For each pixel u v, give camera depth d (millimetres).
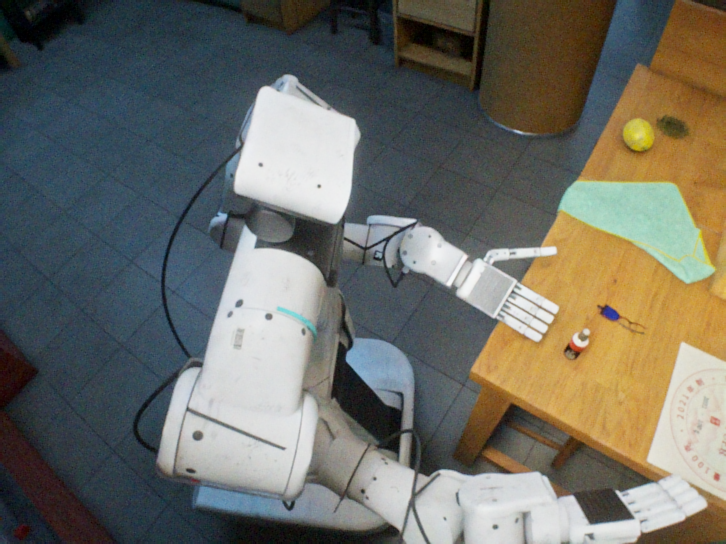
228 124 2546
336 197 405
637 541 1079
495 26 2030
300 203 401
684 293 922
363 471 632
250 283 451
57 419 1651
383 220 876
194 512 1445
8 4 3381
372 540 1369
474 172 2199
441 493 597
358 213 2107
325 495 1112
